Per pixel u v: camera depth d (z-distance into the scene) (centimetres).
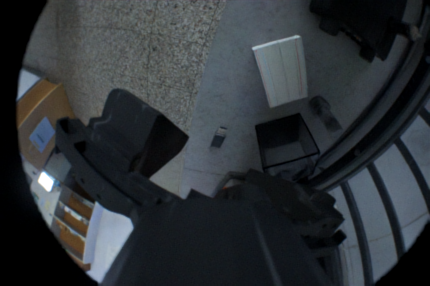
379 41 8.4
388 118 13.7
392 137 13.4
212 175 33.4
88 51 51.0
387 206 10.1
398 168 19.2
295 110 19.9
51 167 73.6
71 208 77.5
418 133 15.2
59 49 39.6
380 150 15.3
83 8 31.3
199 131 22.1
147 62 64.6
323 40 12.9
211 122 20.8
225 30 12.5
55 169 78.7
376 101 18.6
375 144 16.4
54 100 51.4
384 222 15.5
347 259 18.0
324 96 18.2
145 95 78.7
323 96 18.2
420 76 7.6
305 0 10.0
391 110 13.2
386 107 20.3
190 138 23.2
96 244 70.4
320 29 10.9
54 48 36.4
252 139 23.9
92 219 88.3
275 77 15.2
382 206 19.2
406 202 12.1
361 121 22.0
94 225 87.6
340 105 19.5
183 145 10.9
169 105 85.1
